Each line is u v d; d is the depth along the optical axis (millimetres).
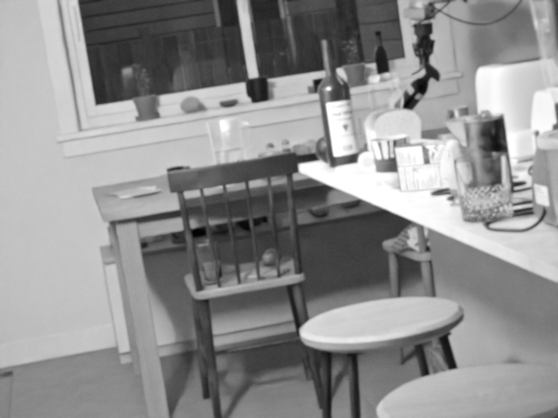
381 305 2882
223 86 5976
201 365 4768
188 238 4332
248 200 4318
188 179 4266
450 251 3259
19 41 5648
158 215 4521
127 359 5524
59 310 5801
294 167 4316
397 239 4629
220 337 5584
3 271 5740
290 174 4325
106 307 5837
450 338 3396
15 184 5709
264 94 5853
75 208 5766
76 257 5790
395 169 2628
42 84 5684
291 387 4780
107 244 5808
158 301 5503
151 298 5496
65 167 5739
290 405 4557
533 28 6049
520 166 2701
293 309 4779
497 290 2946
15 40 5644
